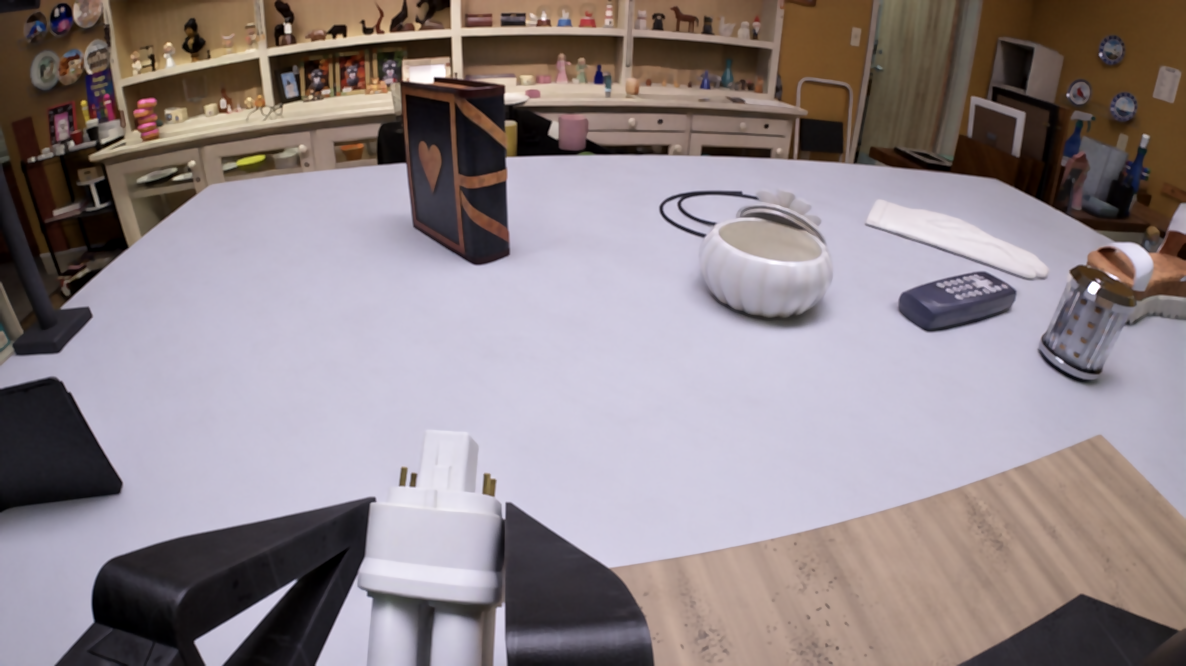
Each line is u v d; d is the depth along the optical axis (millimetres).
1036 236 620
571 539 225
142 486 223
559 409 300
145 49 2003
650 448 275
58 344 316
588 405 304
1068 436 268
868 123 4112
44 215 2248
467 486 131
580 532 228
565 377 325
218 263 458
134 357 320
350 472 251
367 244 493
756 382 324
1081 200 1082
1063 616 143
